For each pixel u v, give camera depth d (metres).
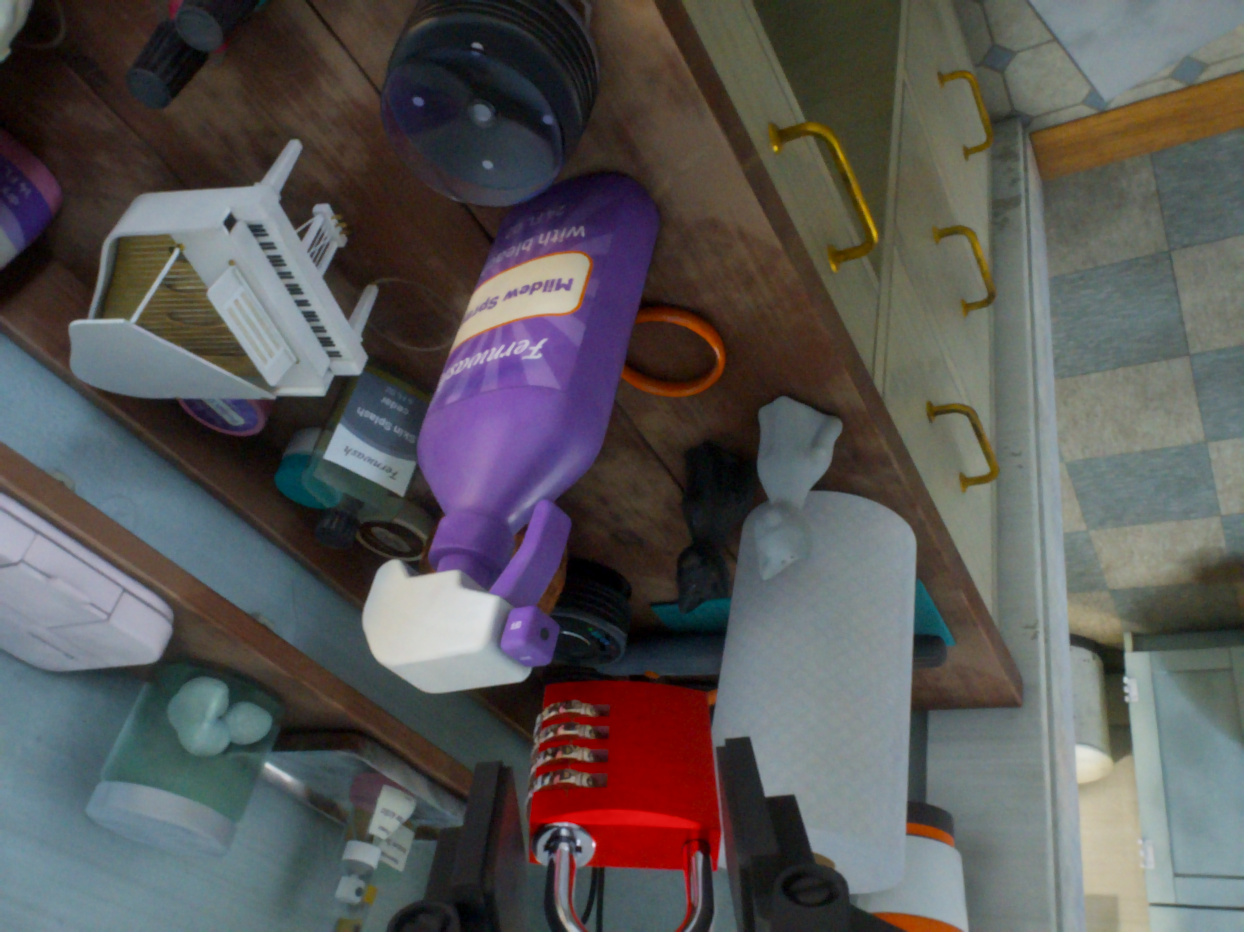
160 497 0.736
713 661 0.876
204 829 0.605
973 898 0.840
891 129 0.899
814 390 0.636
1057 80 1.341
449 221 0.584
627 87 0.493
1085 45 0.401
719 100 0.504
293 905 0.781
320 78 0.524
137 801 0.594
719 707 0.669
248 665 0.638
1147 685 2.225
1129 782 2.340
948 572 0.765
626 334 0.493
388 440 0.674
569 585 0.835
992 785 0.886
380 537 0.849
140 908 0.678
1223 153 1.376
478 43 0.441
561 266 0.494
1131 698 2.223
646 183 0.536
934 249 0.972
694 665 0.886
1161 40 0.394
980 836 0.866
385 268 0.625
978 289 1.136
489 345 0.482
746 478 0.685
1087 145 1.401
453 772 0.750
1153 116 1.350
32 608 0.555
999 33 1.307
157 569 0.571
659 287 0.593
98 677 0.677
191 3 0.420
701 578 0.641
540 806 0.221
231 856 0.742
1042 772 0.872
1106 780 2.366
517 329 0.477
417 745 0.723
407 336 0.672
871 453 0.673
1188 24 0.387
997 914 0.824
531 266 0.505
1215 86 1.303
